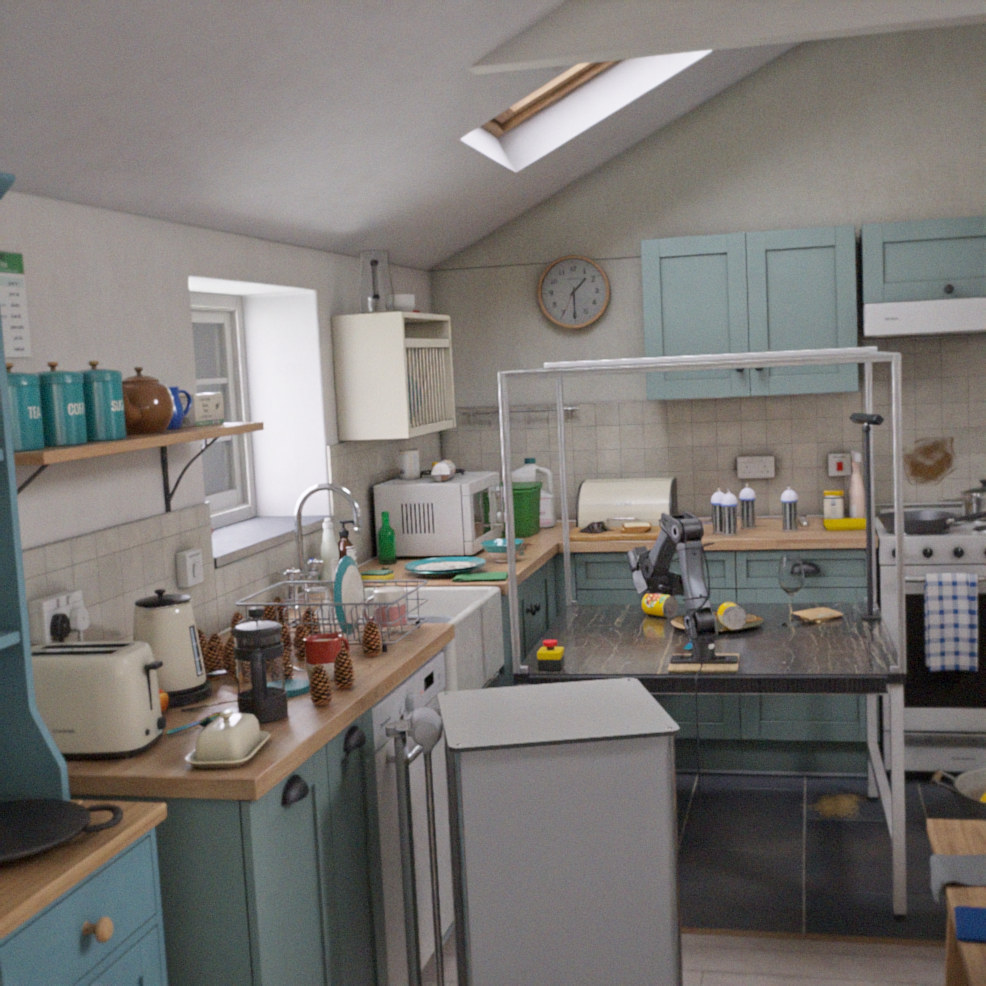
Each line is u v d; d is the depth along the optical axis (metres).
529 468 5.362
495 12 3.113
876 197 5.122
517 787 2.526
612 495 5.196
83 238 2.906
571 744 2.529
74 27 2.182
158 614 2.751
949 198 5.061
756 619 4.294
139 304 3.142
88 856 2.002
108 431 2.674
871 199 5.127
